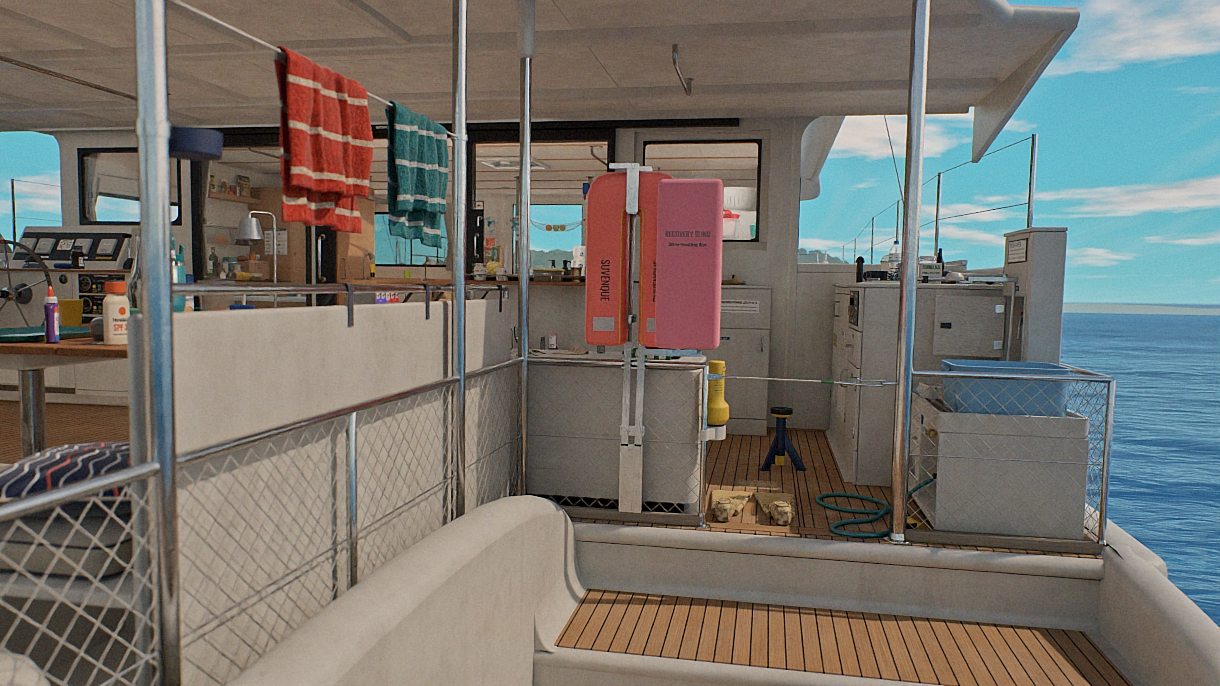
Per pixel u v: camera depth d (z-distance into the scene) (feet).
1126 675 8.455
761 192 17.868
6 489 4.837
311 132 5.652
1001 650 8.945
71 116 19.558
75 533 4.828
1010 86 14.256
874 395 12.720
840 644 9.023
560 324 18.758
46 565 4.708
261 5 11.349
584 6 11.154
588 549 10.657
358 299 21.204
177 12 11.475
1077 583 9.598
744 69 14.244
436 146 7.726
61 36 12.698
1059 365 10.370
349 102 6.119
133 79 15.760
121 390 19.059
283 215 5.399
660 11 11.303
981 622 9.690
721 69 14.271
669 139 18.148
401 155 6.923
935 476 10.393
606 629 9.306
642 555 10.531
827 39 12.440
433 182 7.535
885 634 9.305
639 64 14.041
